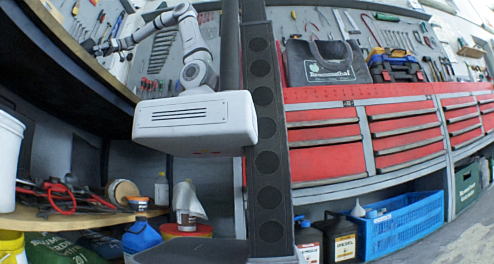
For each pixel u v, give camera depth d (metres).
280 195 0.448
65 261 0.291
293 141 0.866
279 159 0.480
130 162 1.323
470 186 0.659
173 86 1.499
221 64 0.495
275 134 0.504
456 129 0.805
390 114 0.861
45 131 0.750
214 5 1.728
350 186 0.781
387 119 0.882
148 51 1.656
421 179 0.987
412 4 1.688
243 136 0.404
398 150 0.790
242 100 0.397
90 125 1.125
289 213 0.429
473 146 0.737
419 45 1.547
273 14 1.720
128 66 1.650
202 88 0.614
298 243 0.731
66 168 0.883
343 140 0.835
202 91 0.597
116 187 0.830
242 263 0.396
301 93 0.960
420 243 0.575
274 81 0.560
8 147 0.220
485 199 0.502
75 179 0.563
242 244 0.563
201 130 0.385
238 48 0.520
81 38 1.047
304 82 1.004
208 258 0.427
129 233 0.578
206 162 1.304
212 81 0.659
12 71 0.416
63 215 0.392
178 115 0.401
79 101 0.759
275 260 0.384
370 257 0.635
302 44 1.072
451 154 0.755
